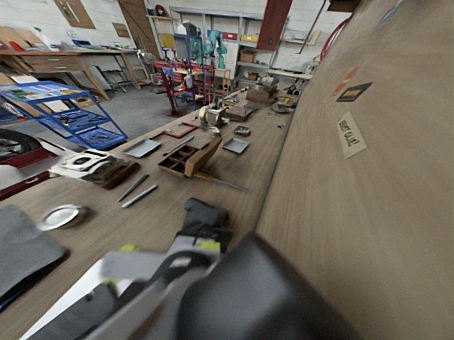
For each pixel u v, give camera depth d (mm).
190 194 367
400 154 89
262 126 735
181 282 58
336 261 91
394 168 88
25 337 169
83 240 264
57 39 2225
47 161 1196
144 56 1535
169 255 119
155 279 88
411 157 82
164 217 314
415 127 90
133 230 287
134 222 299
